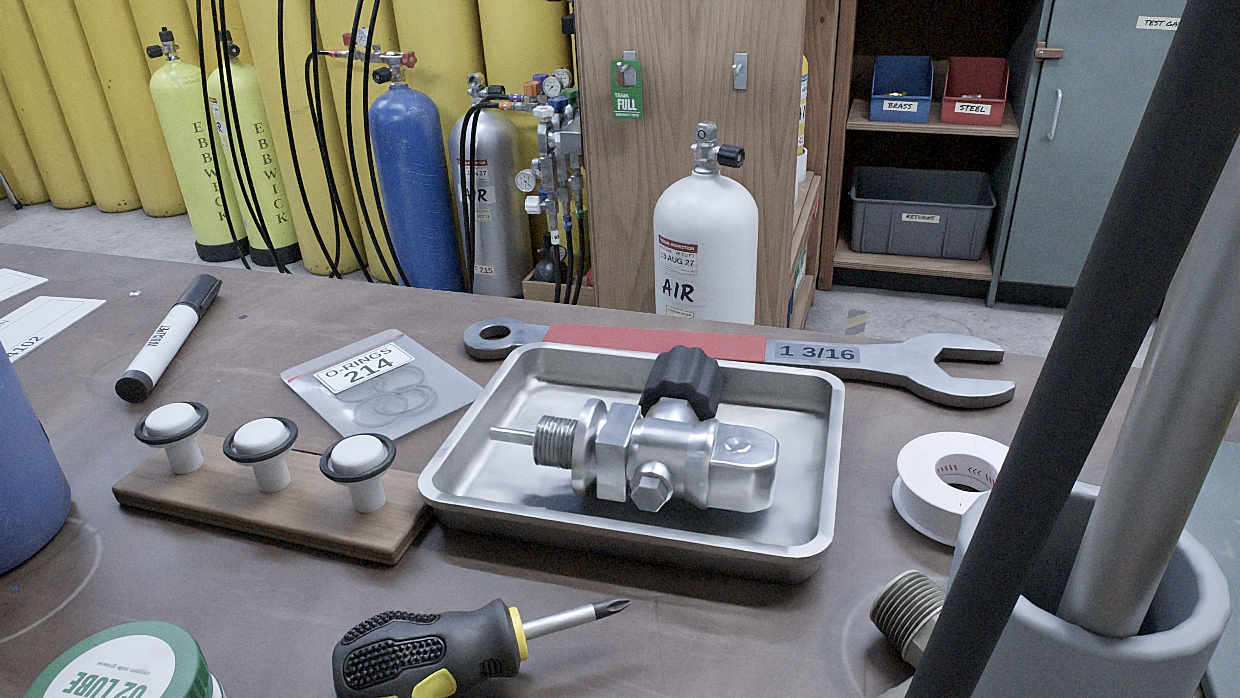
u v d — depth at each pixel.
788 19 1.369
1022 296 2.335
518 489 0.377
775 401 0.423
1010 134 2.100
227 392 0.463
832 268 2.417
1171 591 0.111
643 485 0.333
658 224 1.435
